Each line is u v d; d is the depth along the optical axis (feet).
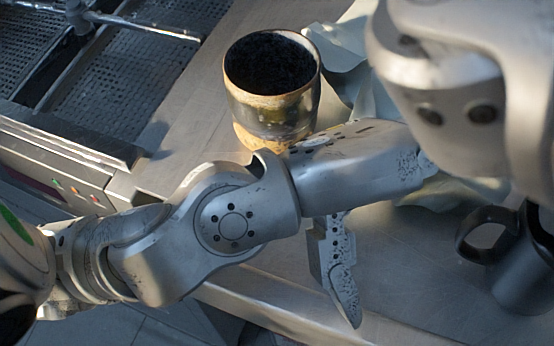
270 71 1.481
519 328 1.199
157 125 1.688
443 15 0.322
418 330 1.146
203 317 2.749
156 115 1.712
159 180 1.501
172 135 1.587
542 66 0.259
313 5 1.883
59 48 2.463
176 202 0.937
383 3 0.408
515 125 0.287
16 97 2.276
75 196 1.772
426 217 1.388
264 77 1.496
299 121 1.327
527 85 0.270
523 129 0.283
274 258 1.351
